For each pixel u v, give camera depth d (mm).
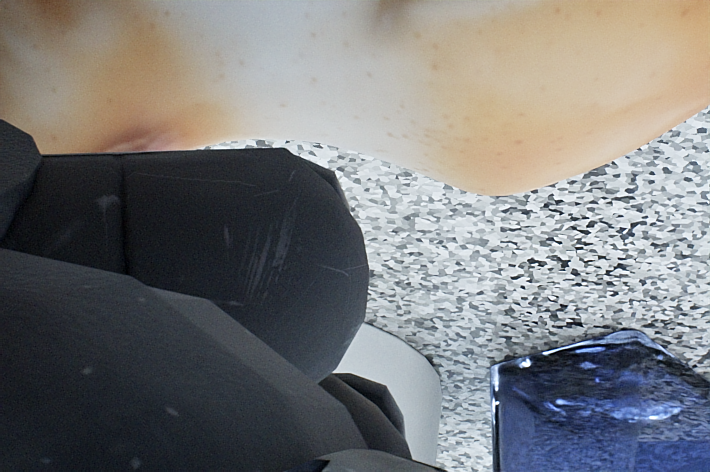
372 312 609
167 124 290
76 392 66
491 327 611
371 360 609
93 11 286
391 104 279
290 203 167
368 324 615
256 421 70
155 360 70
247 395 71
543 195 540
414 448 613
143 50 285
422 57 271
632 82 276
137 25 285
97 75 286
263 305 164
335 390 190
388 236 567
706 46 277
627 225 550
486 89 272
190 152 171
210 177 167
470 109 274
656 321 599
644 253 563
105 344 69
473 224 557
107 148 290
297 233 166
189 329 73
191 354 72
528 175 289
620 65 273
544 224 554
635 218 547
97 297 72
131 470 65
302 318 165
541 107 275
